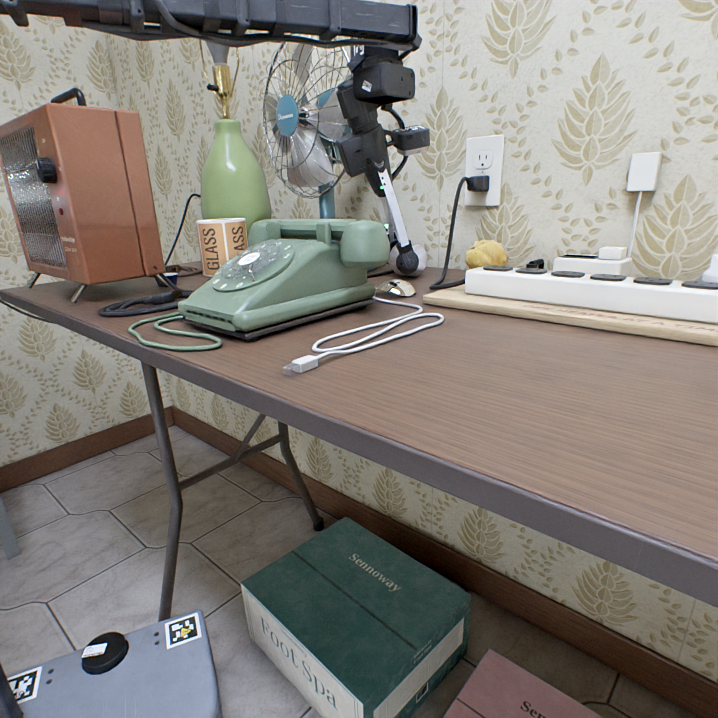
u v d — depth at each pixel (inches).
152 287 32.92
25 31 54.74
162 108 56.56
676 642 33.03
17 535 54.29
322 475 55.94
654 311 18.95
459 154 33.53
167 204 62.02
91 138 25.77
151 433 76.90
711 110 23.93
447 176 34.63
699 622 31.58
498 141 31.25
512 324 20.59
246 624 41.90
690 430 11.25
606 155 27.55
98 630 41.75
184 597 45.00
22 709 29.08
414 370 15.76
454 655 36.77
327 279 22.21
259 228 25.19
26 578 47.91
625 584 34.35
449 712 30.69
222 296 20.31
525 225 31.87
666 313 18.69
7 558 50.47
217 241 35.10
